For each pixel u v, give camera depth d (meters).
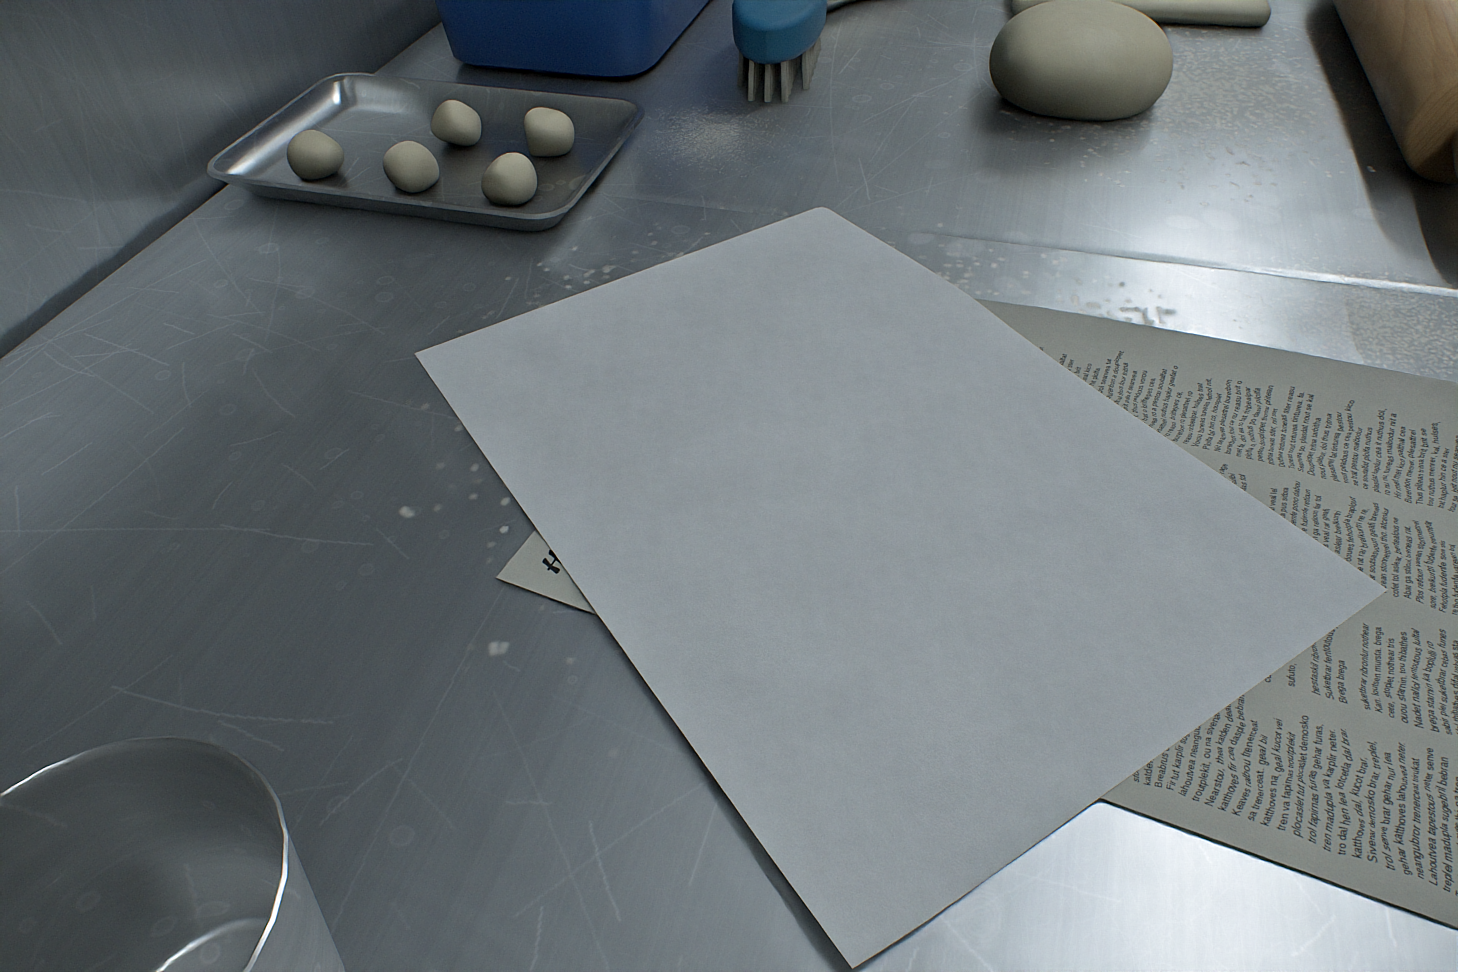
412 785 0.277
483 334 0.426
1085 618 0.309
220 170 0.513
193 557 0.341
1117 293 0.436
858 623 0.310
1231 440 0.365
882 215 0.488
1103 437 0.367
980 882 0.252
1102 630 0.306
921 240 0.471
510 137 0.553
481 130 0.560
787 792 0.270
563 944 0.246
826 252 0.461
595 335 0.423
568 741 0.286
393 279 0.461
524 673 0.303
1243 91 0.574
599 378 0.402
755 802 0.267
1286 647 0.299
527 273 0.461
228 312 0.445
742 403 0.388
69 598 0.329
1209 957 0.239
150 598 0.328
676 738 0.285
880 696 0.291
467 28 0.604
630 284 0.450
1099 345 0.402
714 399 0.390
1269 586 0.316
